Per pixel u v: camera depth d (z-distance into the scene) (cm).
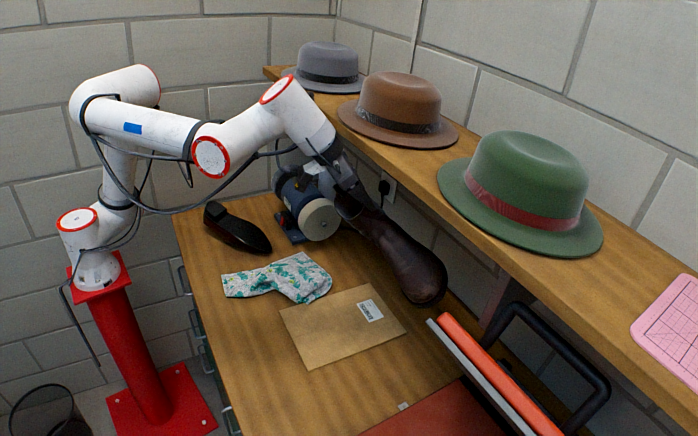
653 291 46.4
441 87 94.2
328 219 122.2
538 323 52.9
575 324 42.4
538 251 50.1
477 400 84.1
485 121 84.7
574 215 53.3
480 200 57.9
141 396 136.5
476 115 86.6
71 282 94.0
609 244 55.0
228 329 96.8
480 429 76.9
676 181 52.3
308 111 67.5
